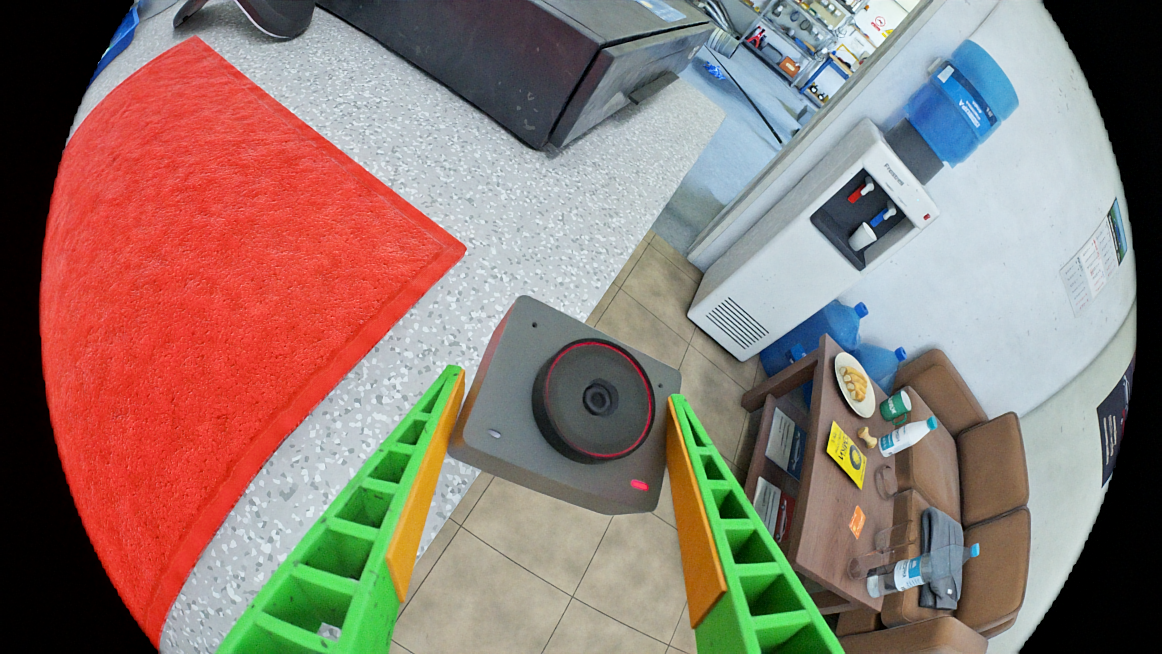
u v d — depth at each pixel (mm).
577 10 260
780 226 1385
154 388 116
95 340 102
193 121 177
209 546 105
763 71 5509
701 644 69
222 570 103
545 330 116
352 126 241
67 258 97
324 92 244
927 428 1071
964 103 853
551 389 102
